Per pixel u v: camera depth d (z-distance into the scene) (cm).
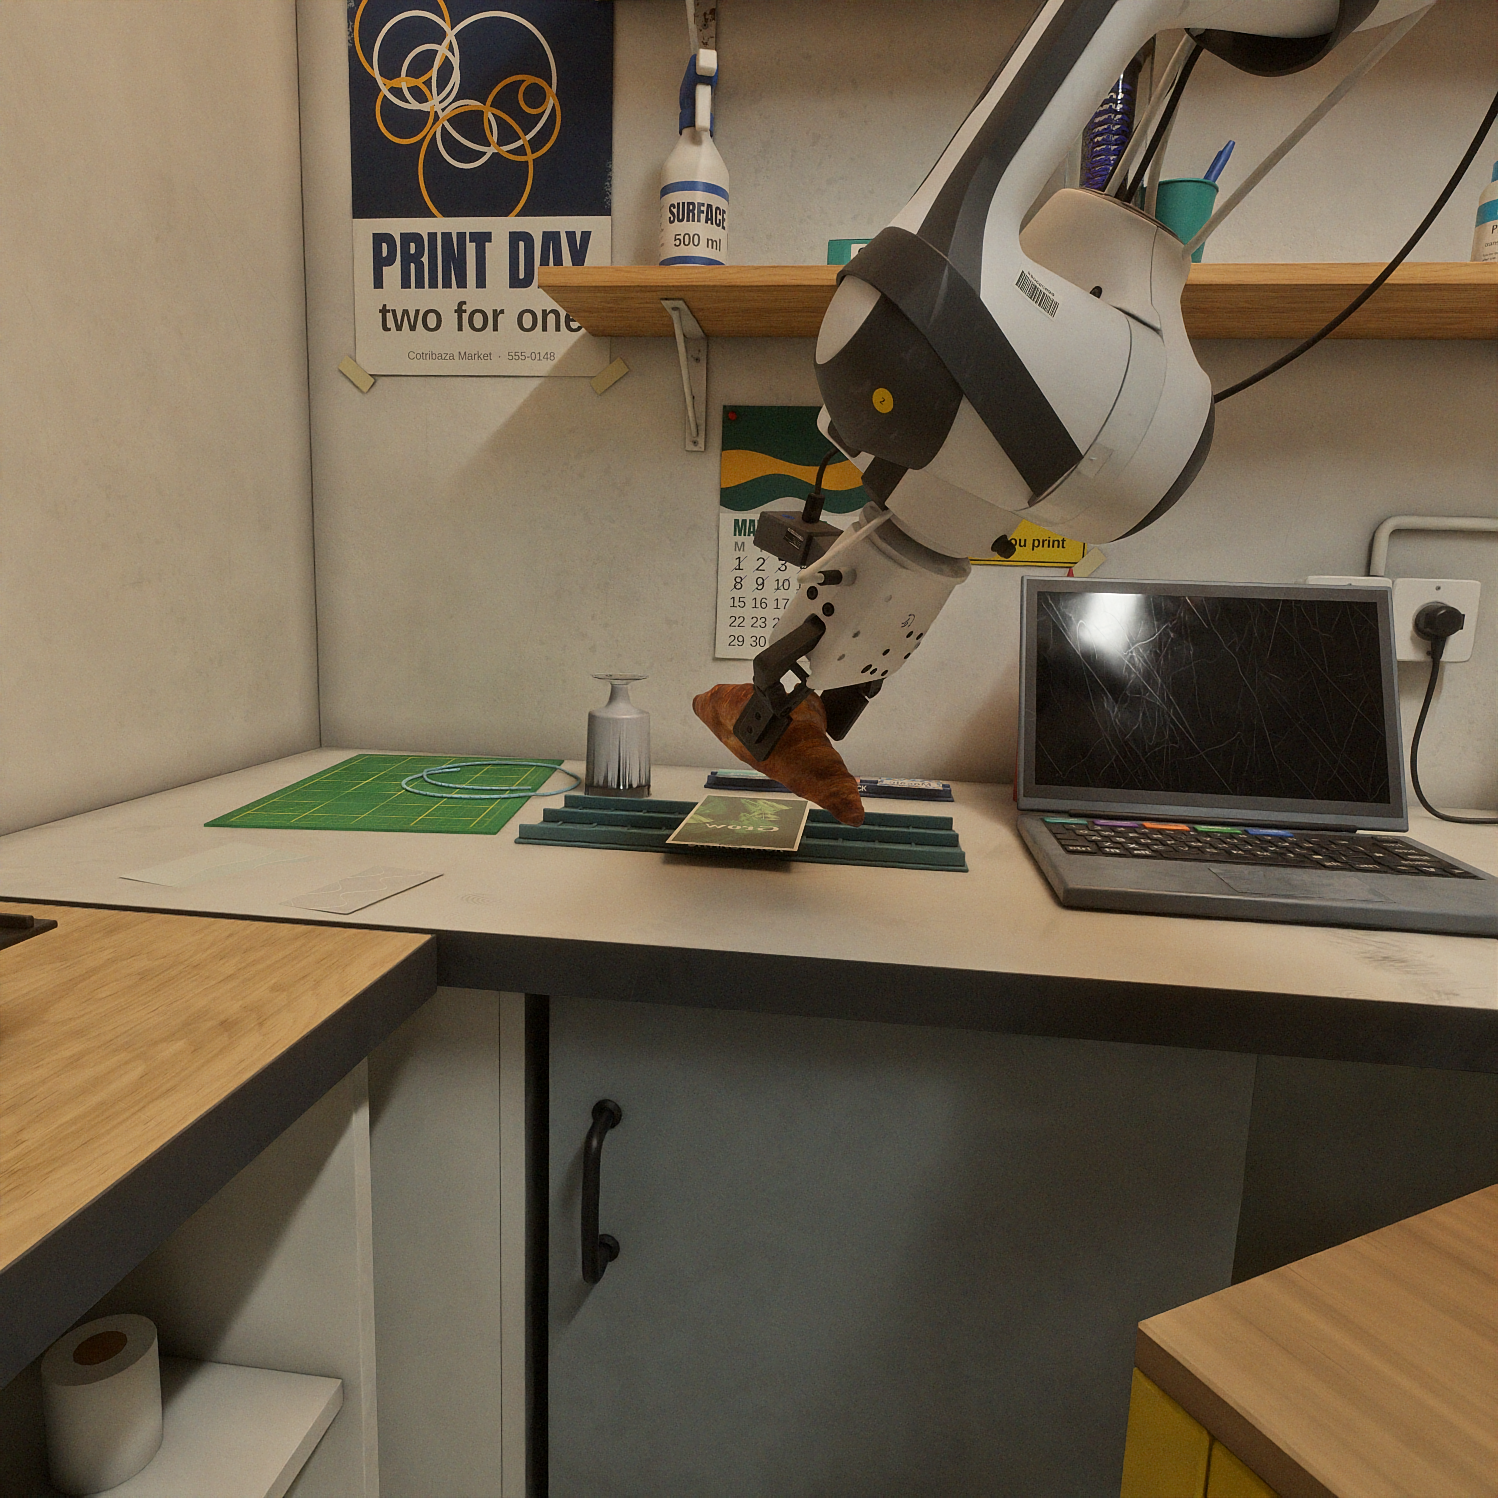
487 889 68.9
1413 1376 29.2
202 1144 39.1
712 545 115.1
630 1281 67.4
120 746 91.4
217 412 102.4
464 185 112.1
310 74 112.7
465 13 109.4
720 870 75.5
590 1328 68.4
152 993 50.2
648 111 108.9
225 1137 40.5
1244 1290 32.6
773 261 109.6
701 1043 64.2
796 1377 67.0
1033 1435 65.5
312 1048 46.8
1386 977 58.0
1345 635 91.1
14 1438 57.1
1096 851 77.6
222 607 104.7
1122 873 71.6
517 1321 71.2
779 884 72.4
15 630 79.5
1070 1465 65.5
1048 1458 65.6
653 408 113.6
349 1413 62.6
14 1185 34.3
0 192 76.2
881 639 61.2
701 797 101.7
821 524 65.9
